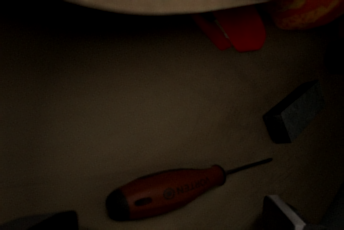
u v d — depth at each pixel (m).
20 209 0.114
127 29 0.138
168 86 0.155
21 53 0.116
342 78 0.402
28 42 0.117
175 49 0.158
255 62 0.224
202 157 0.179
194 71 0.171
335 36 0.374
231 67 0.200
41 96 0.116
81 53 0.125
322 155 0.349
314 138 0.326
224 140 0.196
